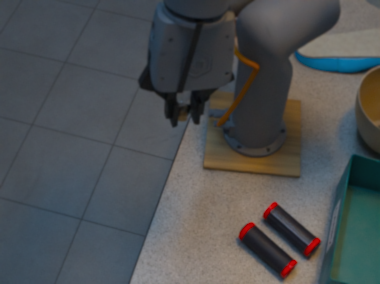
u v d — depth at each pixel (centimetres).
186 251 95.6
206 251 96.0
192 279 93.8
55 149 197.8
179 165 101.8
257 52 78.9
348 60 112.6
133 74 214.3
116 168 197.7
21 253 181.8
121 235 188.3
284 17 76.1
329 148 107.1
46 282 179.1
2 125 199.1
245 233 94.5
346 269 97.4
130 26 223.6
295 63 114.3
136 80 213.3
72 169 195.5
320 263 97.7
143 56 218.2
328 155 106.5
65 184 193.0
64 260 182.7
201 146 103.9
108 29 221.7
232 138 103.0
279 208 96.8
